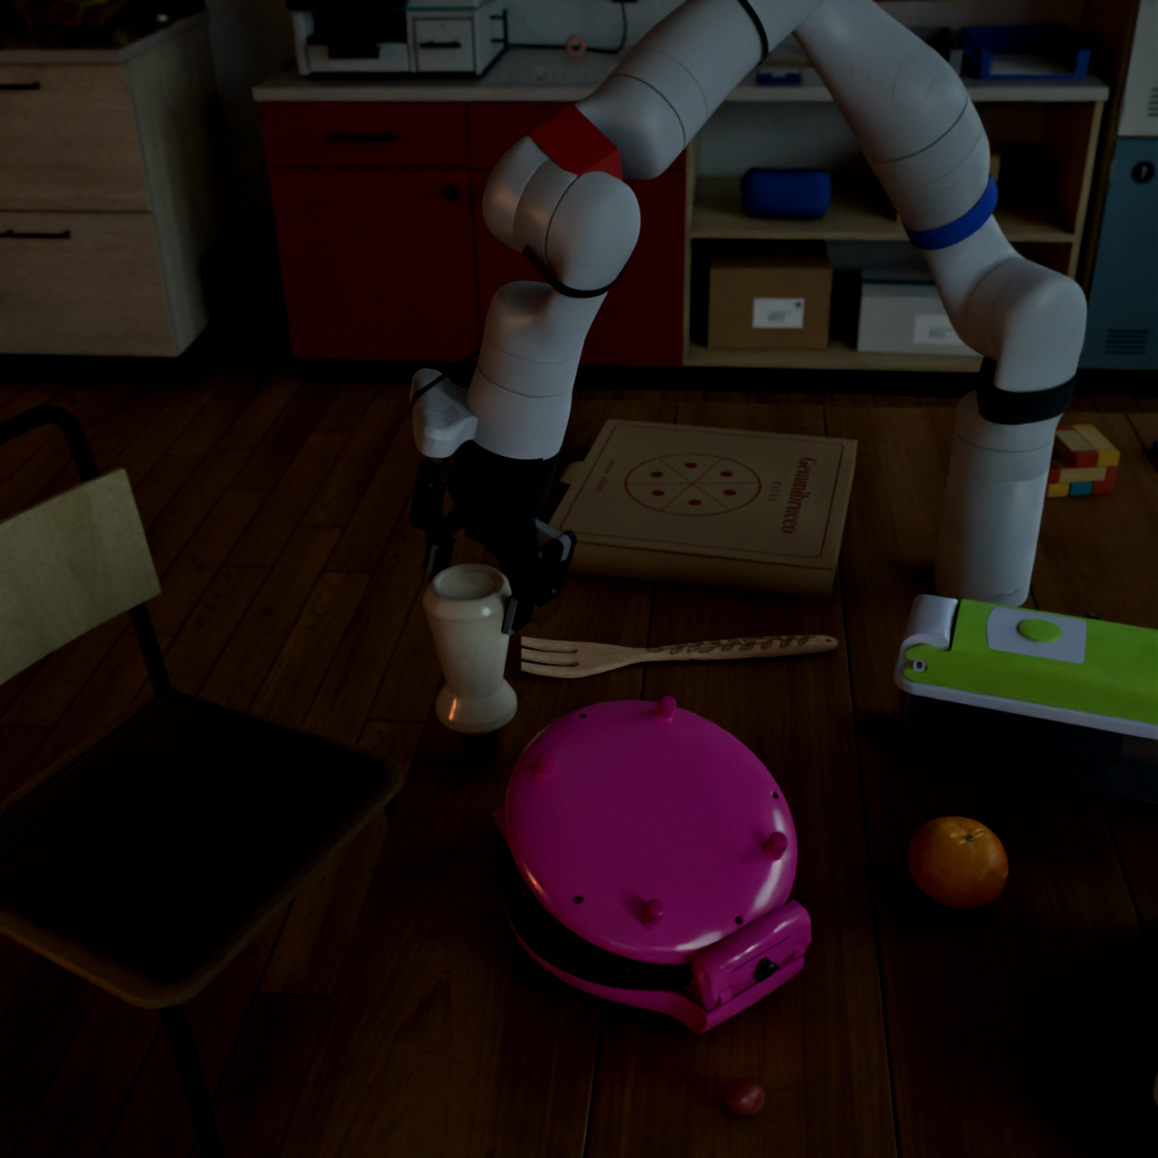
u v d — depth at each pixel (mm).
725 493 1491
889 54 1061
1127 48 3177
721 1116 855
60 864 1474
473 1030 918
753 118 3806
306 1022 1882
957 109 1077
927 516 1519
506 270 3552
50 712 2521
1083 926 985
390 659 2644
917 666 1100
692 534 1414
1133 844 1057
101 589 1649
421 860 1062
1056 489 1545
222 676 2608
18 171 3541
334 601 2832
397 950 982
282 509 3191
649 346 3609
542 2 3751
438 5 3345
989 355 1241
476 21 3354
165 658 2665
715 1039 906
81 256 3638
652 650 1286
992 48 3532
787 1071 883
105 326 3732
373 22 3470
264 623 2766
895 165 1102
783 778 1136
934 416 1747
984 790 1116
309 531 3096
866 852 1058
